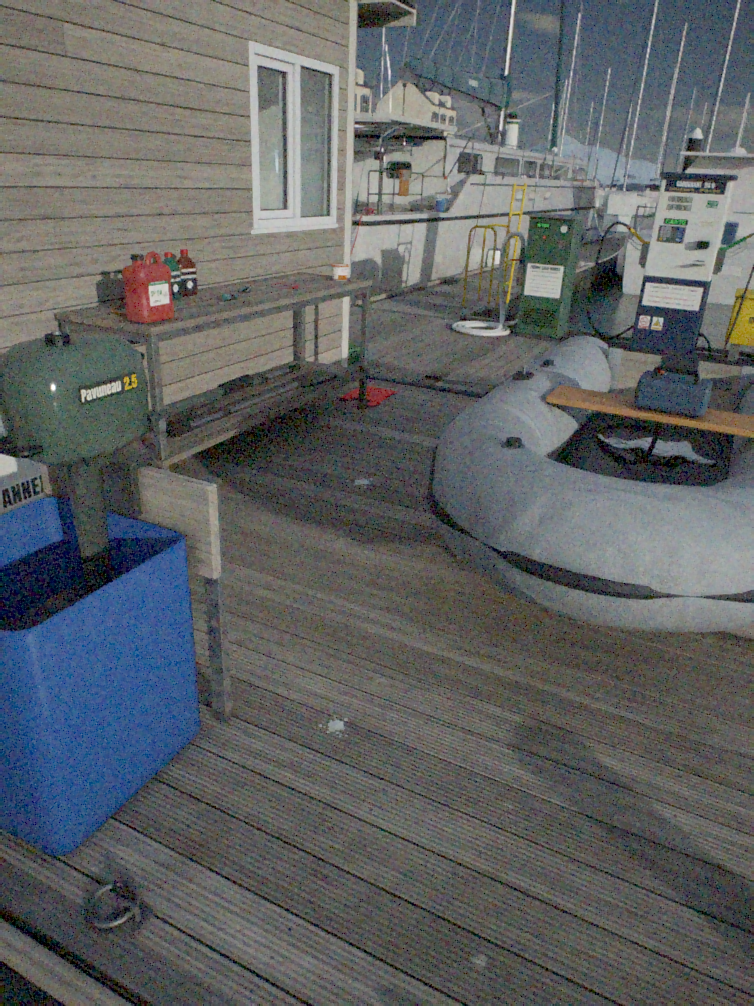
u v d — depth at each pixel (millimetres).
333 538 3165
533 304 7257
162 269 3012
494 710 2189
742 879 1690
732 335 6473
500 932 1543
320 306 5227
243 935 1511
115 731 1707
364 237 9656
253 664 2338
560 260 6989
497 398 2796
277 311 3747
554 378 3168
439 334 7369
